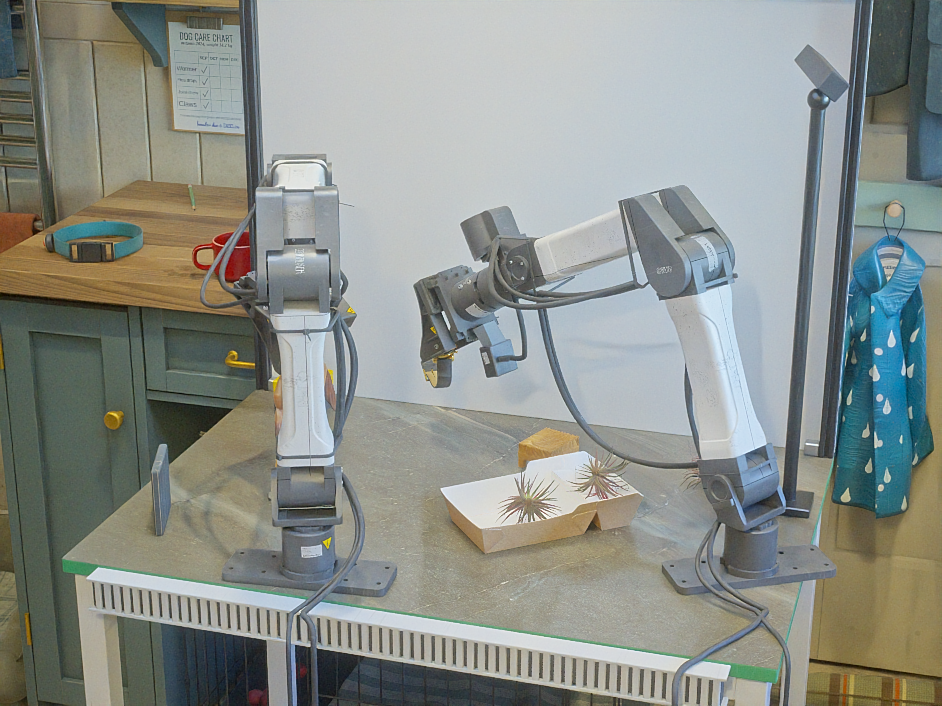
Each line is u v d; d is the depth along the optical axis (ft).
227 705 9.780
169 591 6.524
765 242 7.505
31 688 9.959
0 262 9.062
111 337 8.988
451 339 7.474
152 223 9.768
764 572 6.535
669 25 7.307
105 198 10.273
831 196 7.350
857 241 9.905
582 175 7.650
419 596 6.471
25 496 9.498
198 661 10.106
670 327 7.770
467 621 6.293
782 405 7.738
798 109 7.266
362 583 6.496
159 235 9.542
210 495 7.307
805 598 7.867
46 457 9.412
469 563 6.725
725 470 6.469
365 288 8.161
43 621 9.764
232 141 10.434
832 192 7.343
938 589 10.499
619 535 6.959
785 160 7.356
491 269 6.932
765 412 7.773
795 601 6.442
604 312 7.841
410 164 7.877
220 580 6.587
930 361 10.069
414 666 10.760
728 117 7.366
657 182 7.558
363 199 8.007
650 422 7.959
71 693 9.888
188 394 8.995
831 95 6.319
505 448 7.786
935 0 8.762
